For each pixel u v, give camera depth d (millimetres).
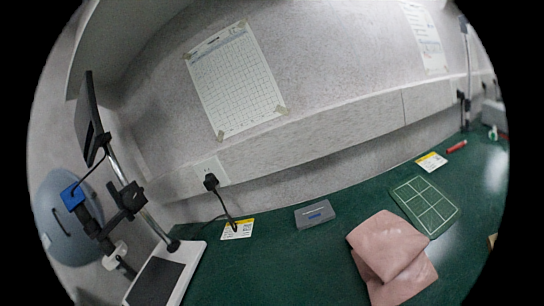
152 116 356
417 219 156
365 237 181
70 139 364
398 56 213
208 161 338
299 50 260
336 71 268
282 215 367
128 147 371
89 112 120
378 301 85
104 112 369
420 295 51
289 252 253
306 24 230
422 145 292
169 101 334
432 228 118
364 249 164
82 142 158
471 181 89
